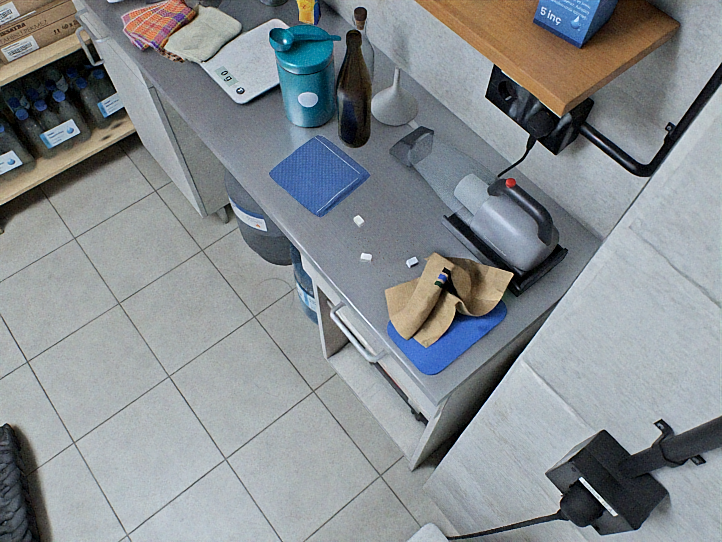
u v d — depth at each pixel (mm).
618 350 519
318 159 1174
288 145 1200
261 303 1998
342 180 1152
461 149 1199
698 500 555
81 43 1694
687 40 752
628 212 414
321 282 1196
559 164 1077
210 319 1969
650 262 426
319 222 1115
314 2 1311
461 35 747
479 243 1087
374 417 1707
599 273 480
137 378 1873
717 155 331
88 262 2066
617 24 736
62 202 2182
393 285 1054
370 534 1668
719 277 380
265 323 1964
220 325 1960
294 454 1768
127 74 1602
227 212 2167
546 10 710
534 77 692
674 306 430
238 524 1677
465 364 987
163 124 1612
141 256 2079
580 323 542
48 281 2030
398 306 1028
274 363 1900
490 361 1025
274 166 1175
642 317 467
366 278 1060
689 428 501
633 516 576
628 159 915
